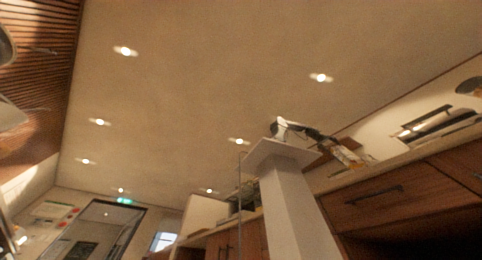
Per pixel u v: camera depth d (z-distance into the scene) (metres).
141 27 1.256
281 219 0.364
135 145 2.225
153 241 3.254
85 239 4.552
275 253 0.337
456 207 0.400
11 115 0.528
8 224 0.946
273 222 0.384
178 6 1.167
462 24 1.258
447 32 1.296
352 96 1.705
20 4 0.862
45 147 1.940
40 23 1.004
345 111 1.843
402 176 0.507
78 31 1.260
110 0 1.141
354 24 1.253
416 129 0.652
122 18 1.214
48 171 2.421
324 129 2.039
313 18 1.224
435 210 0.415
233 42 1.335
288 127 0.941
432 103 1.108
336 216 0.581
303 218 0.358
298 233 0.321
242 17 1.216
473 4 1.172
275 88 1.632
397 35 1.308
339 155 0.933
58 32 1.154
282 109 1.816
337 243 0.530
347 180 0.604
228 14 1.202
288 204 0.377
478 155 0.415
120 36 1.298
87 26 1.248
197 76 1.537
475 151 0.423
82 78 1.543
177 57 1.415
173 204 3.640
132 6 1.165
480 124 0.429
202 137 2.124
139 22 1.233
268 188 0.467
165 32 1.281
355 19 1.230
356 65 1.476
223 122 1.944
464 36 1.317
